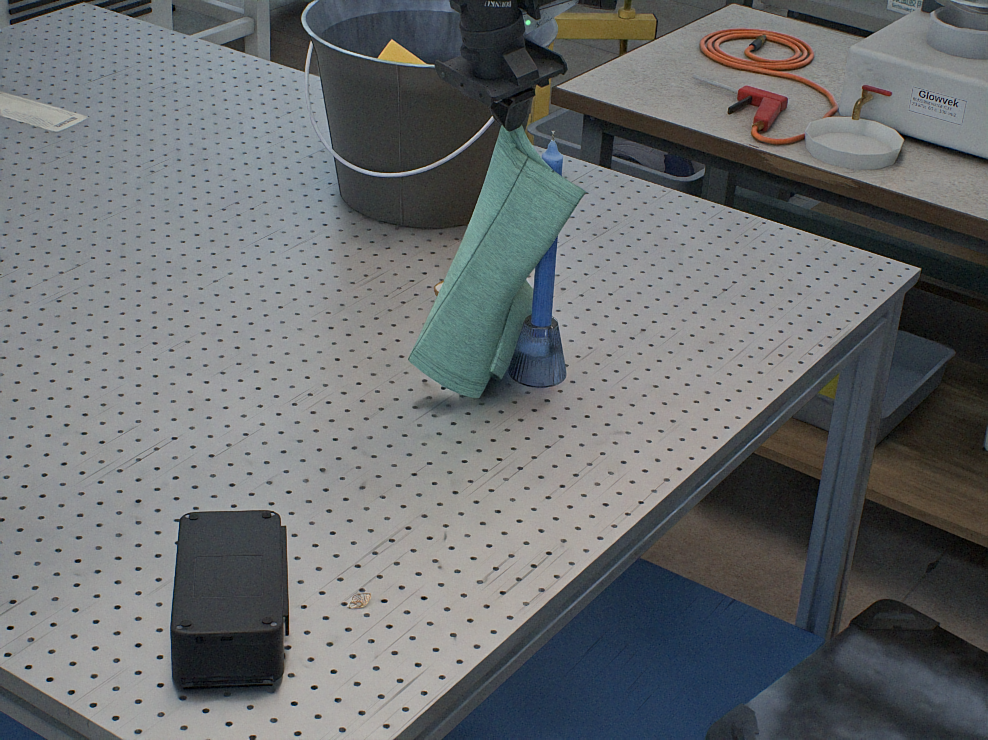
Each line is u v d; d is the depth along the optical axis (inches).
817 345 78.09
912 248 129.51
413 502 65.68
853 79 104.99
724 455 71.01
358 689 56.32
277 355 74.73
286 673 56.81
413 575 61.75
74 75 101.79
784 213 134.38
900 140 102.90
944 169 101.65
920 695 84.55
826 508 91.68
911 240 139.93
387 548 63.06
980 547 119.57
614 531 64.74
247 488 65.90
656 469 68.55
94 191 88.11
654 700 89.99
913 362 122.25
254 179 90.42
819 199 103.36
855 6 127.40
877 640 88.07
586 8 215.68
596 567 63.63
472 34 65.01
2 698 58.03
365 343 76.05
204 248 83.21
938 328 147.13
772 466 127.07
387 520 64.58
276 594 57.18
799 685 84.71
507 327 72.05
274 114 98.24
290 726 54.63
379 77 81.24
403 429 70.12
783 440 113.97
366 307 78.93
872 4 128.03
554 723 88.06
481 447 69.26
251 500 65.23
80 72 102.26
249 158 92.73
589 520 65.27
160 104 98.63
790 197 168.94
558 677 91.16
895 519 121.97
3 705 58.17
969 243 98.61
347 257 83.19
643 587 98.30
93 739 55.63
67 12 111.21
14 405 70.12
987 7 101.67
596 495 66.75
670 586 98.52
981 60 103.30
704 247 86.24
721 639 94.63
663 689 90.78
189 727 54.35
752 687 91.30
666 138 106.21
